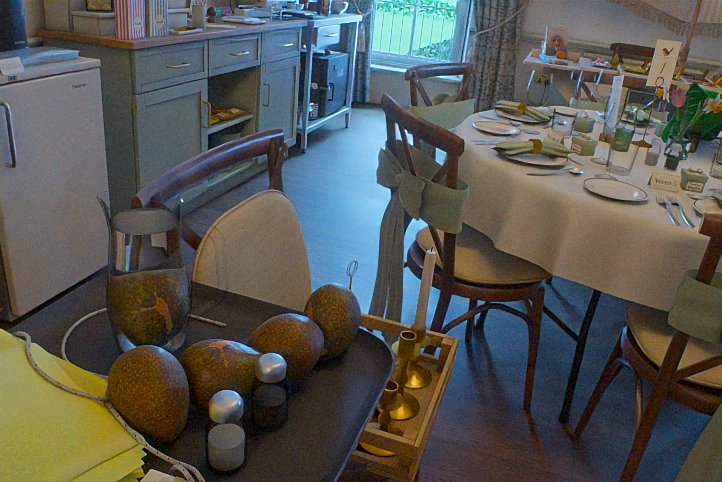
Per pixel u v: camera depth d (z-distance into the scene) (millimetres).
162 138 2602
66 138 1988
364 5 5351
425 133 1431
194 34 2608
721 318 1094
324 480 558
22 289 1946
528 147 1668
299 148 4232
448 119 2399
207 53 2767
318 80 4275
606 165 1729
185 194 2862
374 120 5220
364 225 3091
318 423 632
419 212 1512
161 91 2509
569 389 1797
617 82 1943
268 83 3431
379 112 5529
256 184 3489
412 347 1064
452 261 1531
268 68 3374
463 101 2445
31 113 1824
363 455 987
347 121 4852
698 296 1102
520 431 1781
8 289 1931
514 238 1545
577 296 2604
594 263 1431
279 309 804
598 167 1700
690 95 1883
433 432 1745
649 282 1360
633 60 4854
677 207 1443
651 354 1350
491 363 2088
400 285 1652
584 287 2689
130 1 2249
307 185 3555
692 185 1568
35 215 1933
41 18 2428
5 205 1808
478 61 5169
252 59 3193
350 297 726
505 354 2147
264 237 1119
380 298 1792
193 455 573
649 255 1338
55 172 1975
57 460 445
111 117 2430
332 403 663
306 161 3975
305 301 1282
